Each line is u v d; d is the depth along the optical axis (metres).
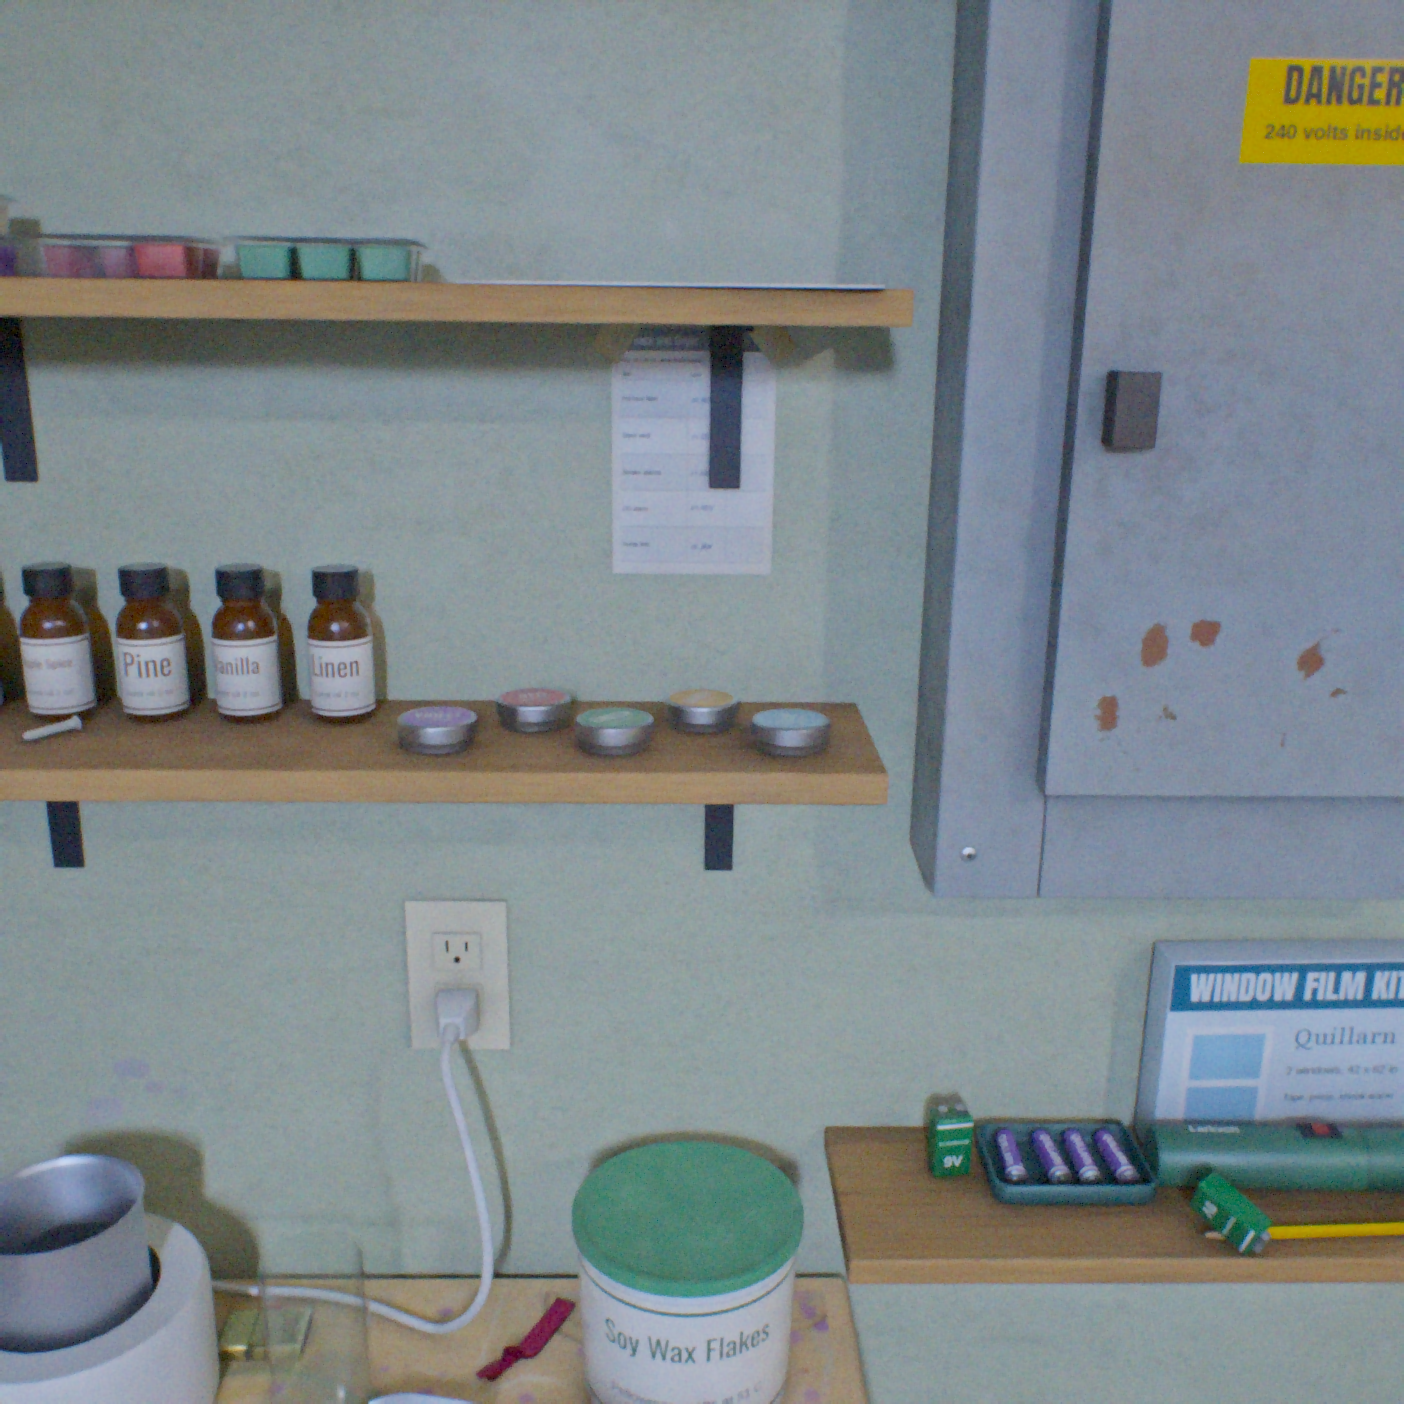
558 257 0.837
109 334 0.845
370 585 0.890
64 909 0.949
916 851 0.915
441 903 0.947
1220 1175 0.918
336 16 0.799
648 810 0.936
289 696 0.910
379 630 0.899
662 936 0.962
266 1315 0.961
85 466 0.866
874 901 0.958
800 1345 0.957
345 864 0.943
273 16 0.798
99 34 0.799
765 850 0.946
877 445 0.872
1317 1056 0.955
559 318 0.703
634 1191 0.912
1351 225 0.727
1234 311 0.738
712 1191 0.913
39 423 0.859
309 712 0.877
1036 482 0.785
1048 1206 0.916
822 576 0.894
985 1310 1.052
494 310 0.701
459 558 0.887
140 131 0.814
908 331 0.853
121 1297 0.845
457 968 0.959
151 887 0.945
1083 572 0.775
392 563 0.887
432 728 0.790
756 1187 0.918
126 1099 0.990
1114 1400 1.078
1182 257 0.730
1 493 0.870
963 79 0.780
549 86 0.811
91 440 0.862
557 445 0.868
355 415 0.861
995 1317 1.054
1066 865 0.850
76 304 0.697
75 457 0.865
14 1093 0.987
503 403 0.860
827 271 0.842
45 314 0.698
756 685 0.913
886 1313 1.052
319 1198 1.015
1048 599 0.804
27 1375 0.799
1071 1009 0.983
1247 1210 0.866
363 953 0.962
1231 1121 0.966
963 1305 1.051
